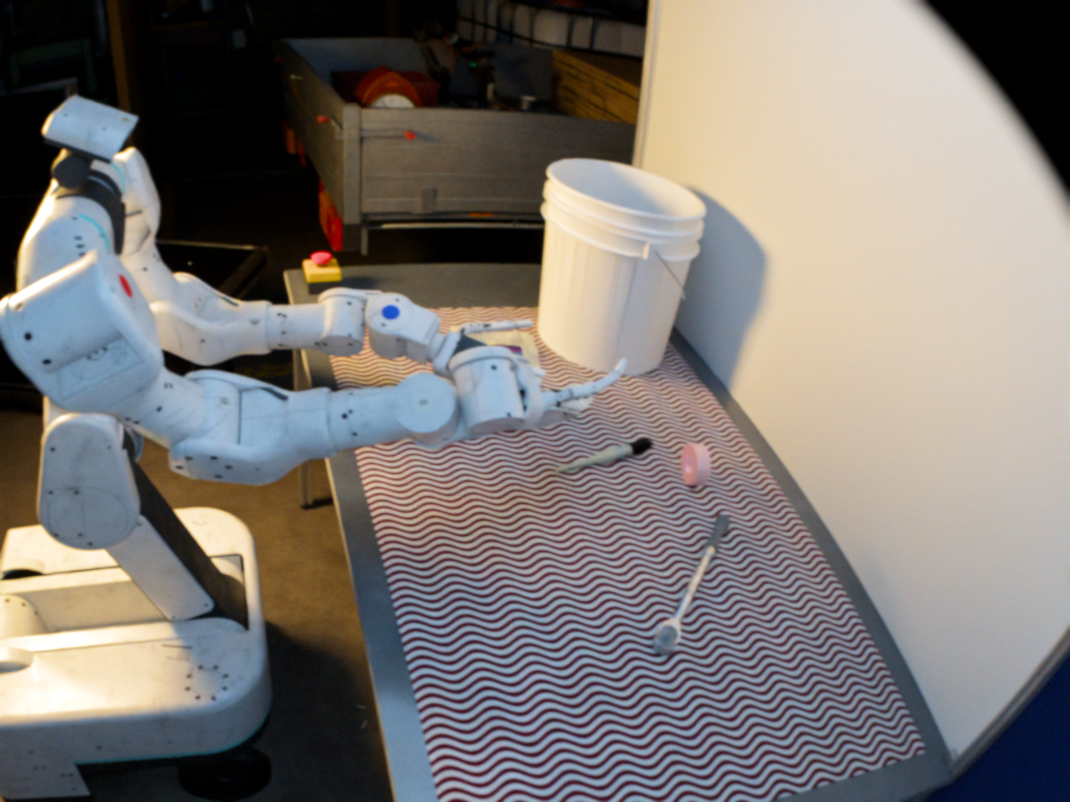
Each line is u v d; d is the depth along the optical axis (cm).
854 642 98.2
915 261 77.4
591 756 89.9
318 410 99.3
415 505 118.0
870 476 100.0
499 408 93.0
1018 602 69.3
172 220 365.6
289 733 176.6
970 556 78.7
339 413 98.9
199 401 99.1
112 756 145.3
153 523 131.4
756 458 125.3
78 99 83.3
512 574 108.7
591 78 248.0
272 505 223.8
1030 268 54.9
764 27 89.2
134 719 137.1
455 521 115.7
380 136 197.0
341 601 200.5
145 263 120.7
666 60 124.2
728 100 109.4
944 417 80.0
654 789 86.4
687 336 150.7
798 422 117.6
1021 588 68.5
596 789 87.0
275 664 188.8
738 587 105.9
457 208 218.1
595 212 117.9
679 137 130.9
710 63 109.8
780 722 90.7
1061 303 51.3
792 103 91.8
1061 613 60.9
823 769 85.6
